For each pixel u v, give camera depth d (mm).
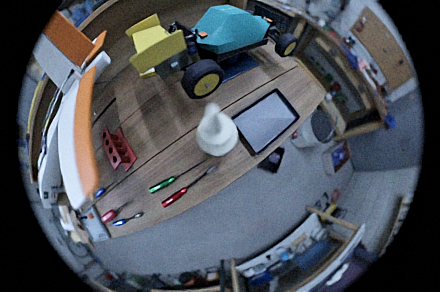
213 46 186
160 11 241
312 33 888
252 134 275
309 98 305
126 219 206
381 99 344
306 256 503
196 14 336
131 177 250
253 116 286
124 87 324
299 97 305
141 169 256
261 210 996
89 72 68
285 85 315
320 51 1031
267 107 292
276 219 957
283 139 274
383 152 406
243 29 175
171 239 892
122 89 322
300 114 291
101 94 325
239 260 809
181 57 183
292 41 209
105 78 311
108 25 150
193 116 290
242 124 281
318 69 1229
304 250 553
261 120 283
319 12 571
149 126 285
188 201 240
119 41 239
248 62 328
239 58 333
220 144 125
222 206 1018
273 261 635
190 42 151
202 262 800
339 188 980
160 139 276
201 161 263
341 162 1023
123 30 213
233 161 263
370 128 520
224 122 127
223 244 891
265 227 937
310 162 1105
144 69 120
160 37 139
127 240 808
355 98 875
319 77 1164
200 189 247
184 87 190
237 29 171
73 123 53
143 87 318
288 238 719
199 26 184
